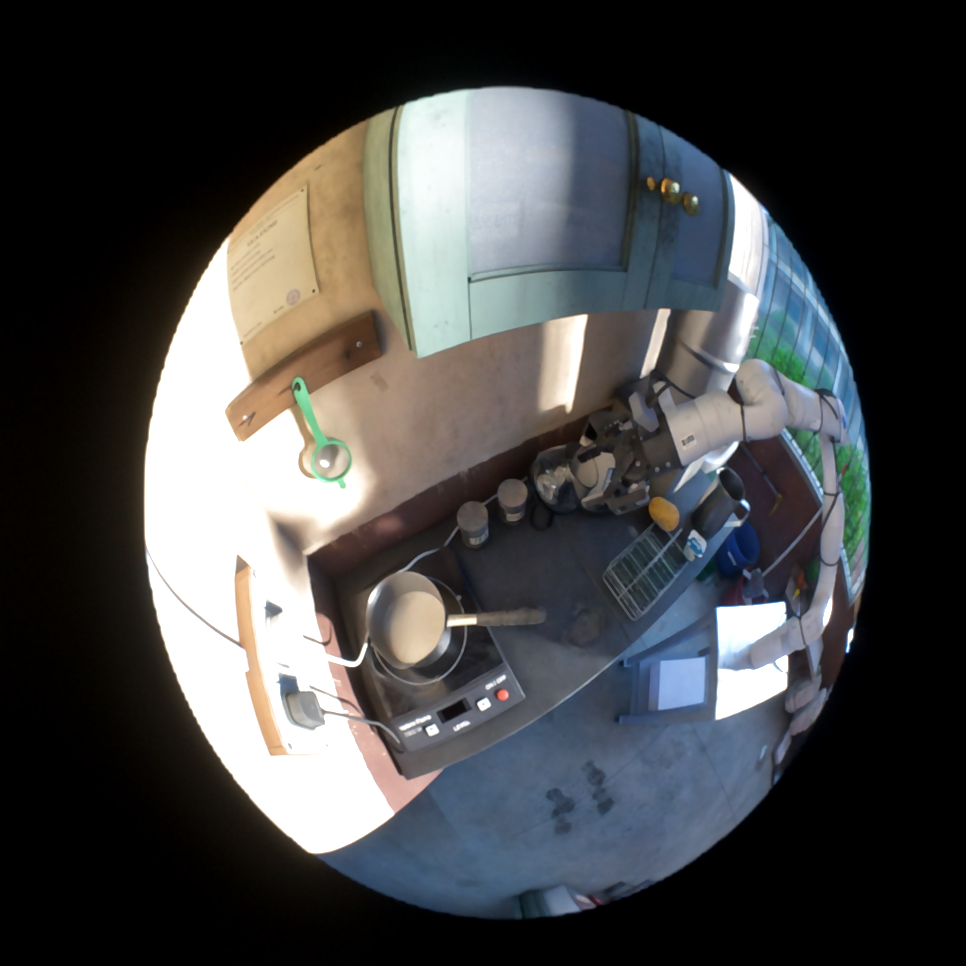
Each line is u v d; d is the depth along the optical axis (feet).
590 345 2.087
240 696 0.526
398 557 2.421
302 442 1.358
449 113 0.174
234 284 0.485
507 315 0.695
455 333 0.659
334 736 1.091
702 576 4.828
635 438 1.333
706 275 0.923
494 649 1.867
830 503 0.859
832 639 1.908
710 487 2.325
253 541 1.158
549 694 1.886
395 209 0.373
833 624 2.015
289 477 1.432
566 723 3.825
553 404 2.369
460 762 3.463
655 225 0.611
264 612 0.867
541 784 3.271
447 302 0.586
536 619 1.596
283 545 1.567
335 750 1.005
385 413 1.598
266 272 0.608
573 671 1.972
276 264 0.622
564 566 2.410
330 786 0.729
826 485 0.903
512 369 1.894
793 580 3.274
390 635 1.864
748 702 1.532
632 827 2.535
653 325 2.259
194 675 0.260
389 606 1.966
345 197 0.605
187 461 0.566
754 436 0.922
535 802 3.086
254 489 1.285
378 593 1.786
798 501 3.330
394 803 1.134
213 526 0.762
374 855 1.950
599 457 2.229
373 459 1.769
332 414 1.382
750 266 2.107
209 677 0.369
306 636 1.411
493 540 2.525
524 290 0.659
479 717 1.670
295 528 1.696
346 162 0.423
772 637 1.542
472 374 1.756
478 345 1.626
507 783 3.289
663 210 0.559
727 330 1.409
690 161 0.307
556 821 2.848
